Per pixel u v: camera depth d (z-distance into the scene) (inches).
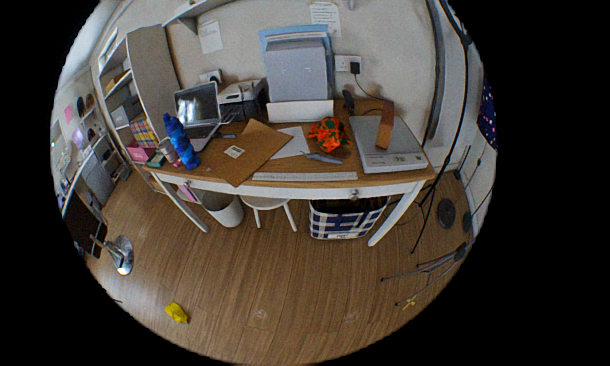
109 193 57.48
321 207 44.84
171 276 28.18
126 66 36.27
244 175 20.03
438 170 37.78
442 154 34.04
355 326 10.86
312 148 22.24
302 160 20.72
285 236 39.62
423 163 13.91
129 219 45.30
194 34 29.45
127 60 34.63
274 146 23.73
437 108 25.02
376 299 16.46
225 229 43.49
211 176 20.95
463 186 24.98
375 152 17.34
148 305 12.77
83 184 37.92
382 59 26.29
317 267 30.50
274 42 24.50
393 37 21.97
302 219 43.08
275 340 12.15
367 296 18.70
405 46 21.95
